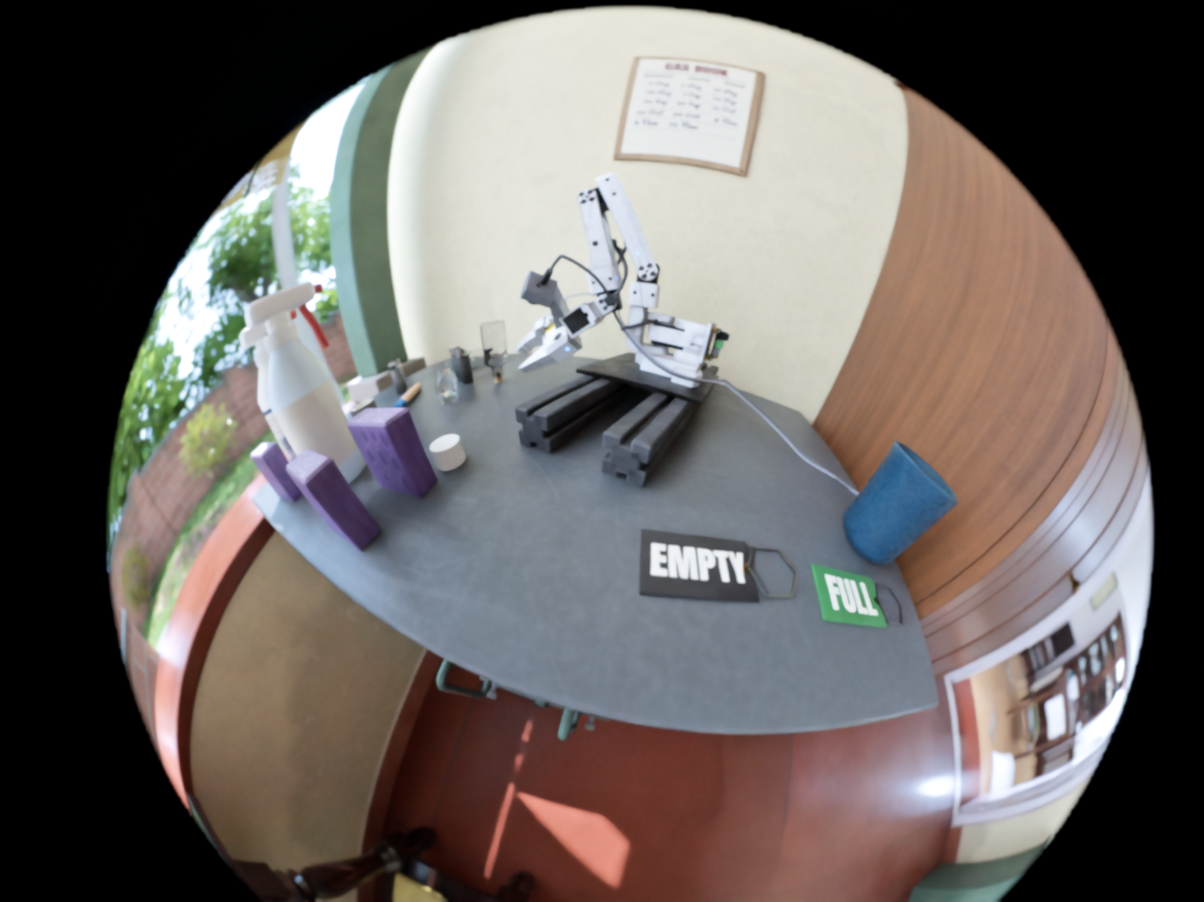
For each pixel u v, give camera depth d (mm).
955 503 101
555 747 623
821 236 196
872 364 271
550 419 199
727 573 158
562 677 110
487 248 303
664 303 385
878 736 619
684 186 194
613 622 133
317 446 122
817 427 453
